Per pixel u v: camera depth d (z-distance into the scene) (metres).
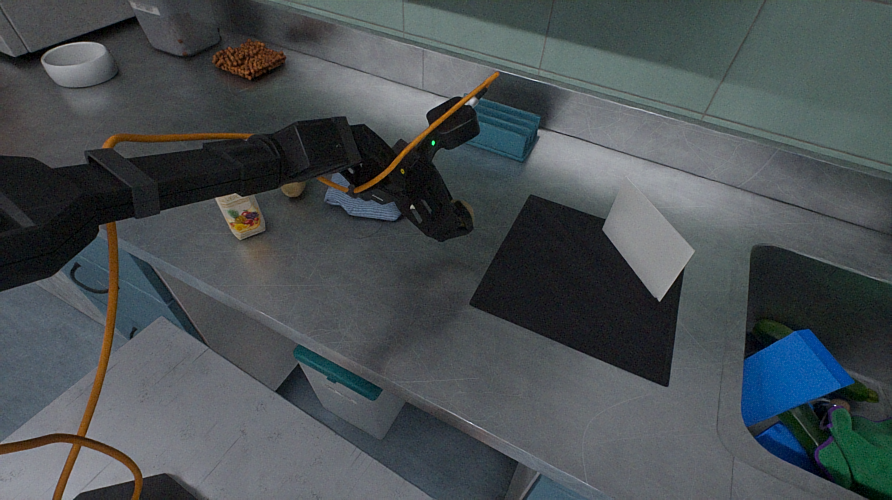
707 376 0.531
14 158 0.245
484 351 0.537
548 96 0.833
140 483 0.366
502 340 0.549
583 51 0.775
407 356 0.527
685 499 0.438
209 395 0.569
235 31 1.101
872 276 0.656
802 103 0.677
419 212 0.506
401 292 0.590
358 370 0.532
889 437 0.606
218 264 0.606
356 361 0.519
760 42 0.652
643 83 0.763
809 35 0.621
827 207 0.735
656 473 0.453
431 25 0.874
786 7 0.613
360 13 0.931
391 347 0.534
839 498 0.445
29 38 0.937
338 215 0.683
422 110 0.902
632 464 0.458
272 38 1.059
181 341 0.618
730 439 0.480
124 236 0.631
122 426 0.538
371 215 0.671
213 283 0.584
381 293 0.587
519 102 0.869
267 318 0.561
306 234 0.652
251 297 0.572
